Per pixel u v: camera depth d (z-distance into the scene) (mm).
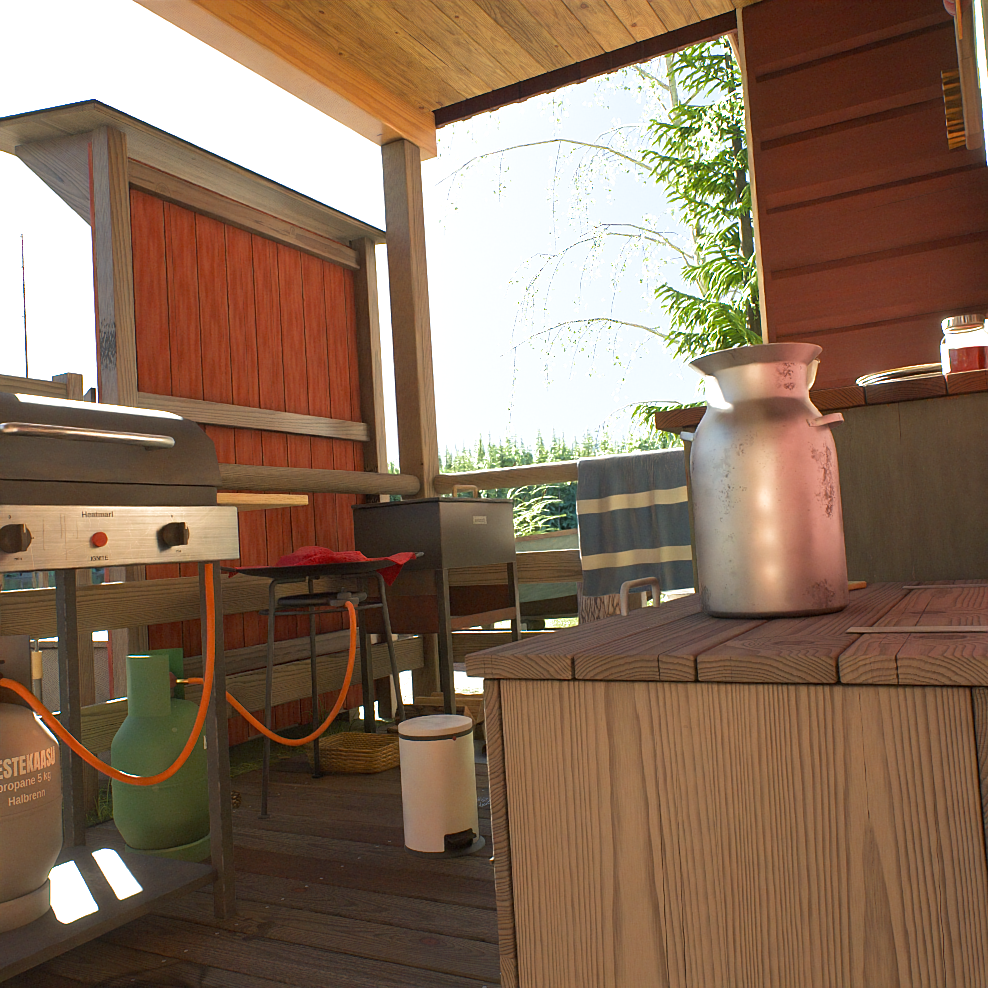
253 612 3169
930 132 2952
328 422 3547
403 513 3012
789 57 3171
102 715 2365
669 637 888
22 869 1514
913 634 794
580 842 809
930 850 675
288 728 3348
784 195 3177
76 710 1975
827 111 3108
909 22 2991
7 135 2893
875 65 3037
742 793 741
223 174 3129
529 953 831
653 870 776
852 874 700
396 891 1824
